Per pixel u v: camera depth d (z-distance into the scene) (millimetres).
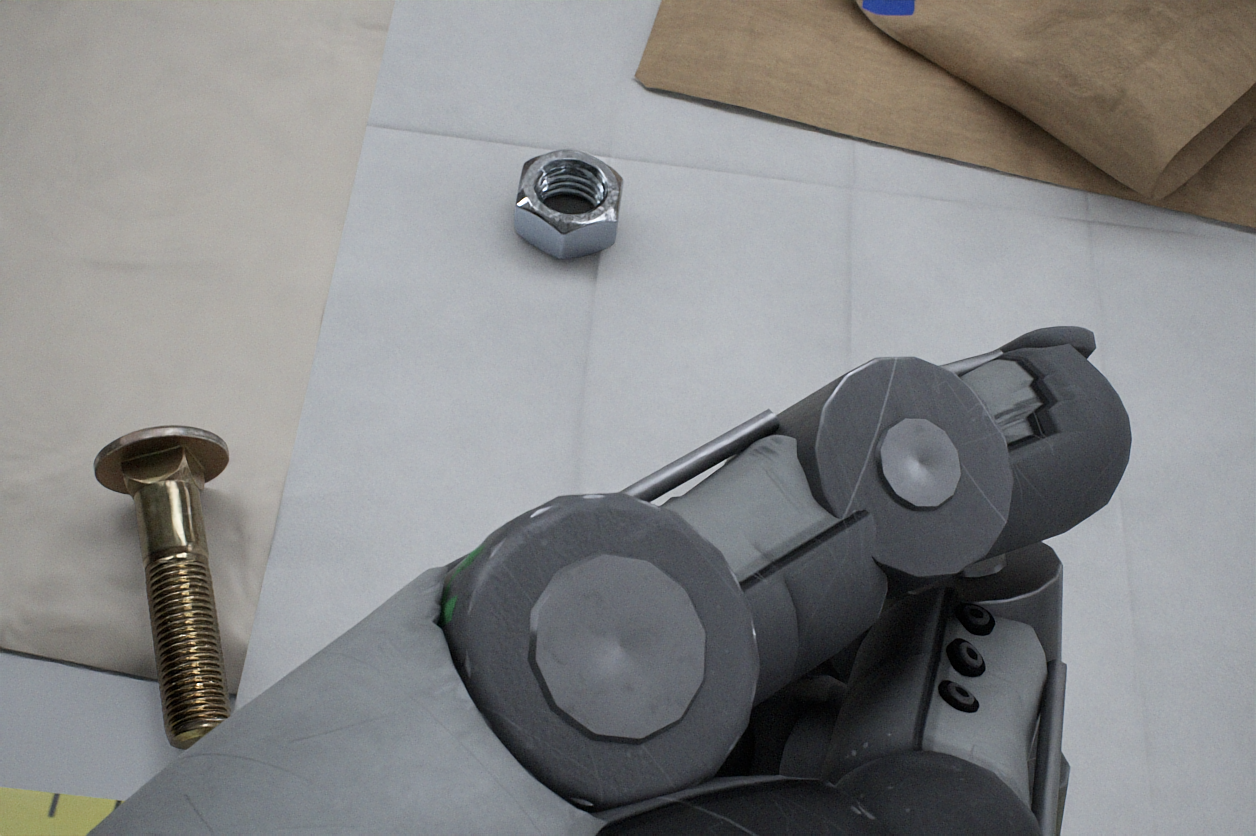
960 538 138
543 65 393
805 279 365
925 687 139
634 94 391
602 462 334
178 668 289
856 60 401
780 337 356
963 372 153
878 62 403
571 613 121
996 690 145
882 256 371
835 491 135
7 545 310
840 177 383
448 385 340
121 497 318
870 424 138
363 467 327
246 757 112
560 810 114
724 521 134
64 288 344
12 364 332
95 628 303
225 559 313
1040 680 153
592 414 340
